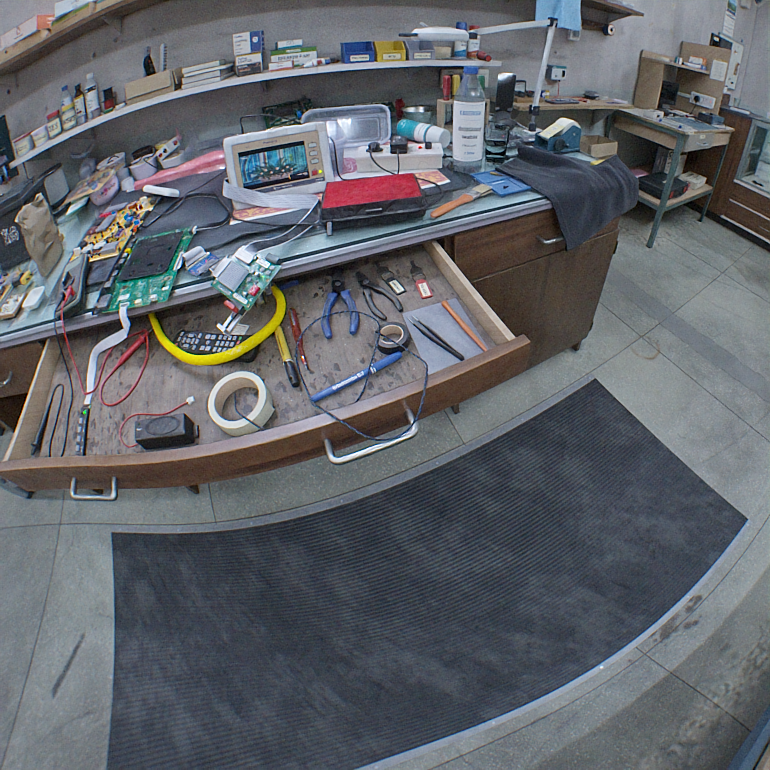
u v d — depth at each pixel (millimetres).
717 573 514
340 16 1080
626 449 957
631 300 1656
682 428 1018
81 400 174
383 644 330
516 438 989
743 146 2180
